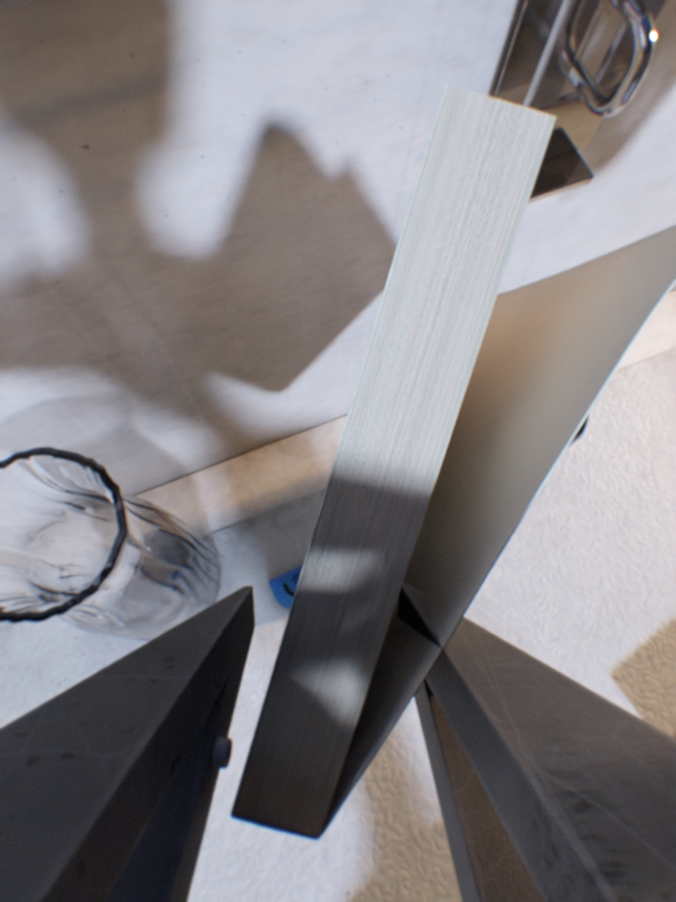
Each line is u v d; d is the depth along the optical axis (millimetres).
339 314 314
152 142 174
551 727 64
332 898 363
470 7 177
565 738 62
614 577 433
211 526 432
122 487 414
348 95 187
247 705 394
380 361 78
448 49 187
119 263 214
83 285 216
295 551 428
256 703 395
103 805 53
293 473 447
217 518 434
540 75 182
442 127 73
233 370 323
